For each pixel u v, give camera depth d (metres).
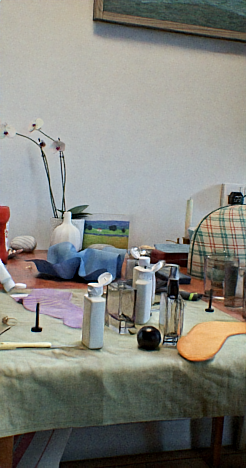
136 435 1.968
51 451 1.011
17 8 1.701
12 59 1.714
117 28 1.800
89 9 1.766
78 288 1.237
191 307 1.119
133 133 1.857
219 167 1.966
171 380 0.777
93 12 1.762
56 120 1.775
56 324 0.936
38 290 1.145
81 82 1.785
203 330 0.938
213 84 1.923
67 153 1.798
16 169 1.755
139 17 1.781
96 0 1.734
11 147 1.743
